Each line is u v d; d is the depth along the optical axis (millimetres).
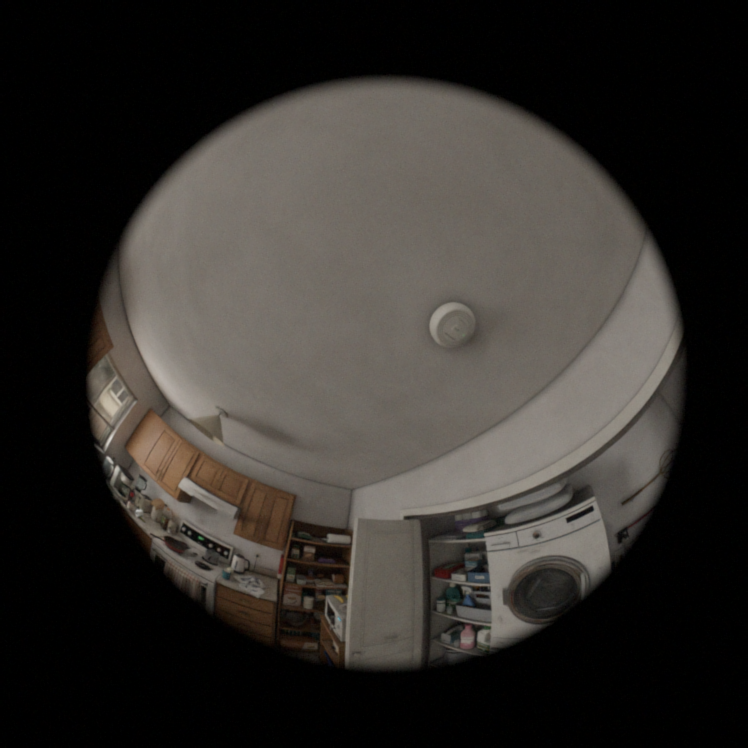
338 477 1557
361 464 1161
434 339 414
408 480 1183
